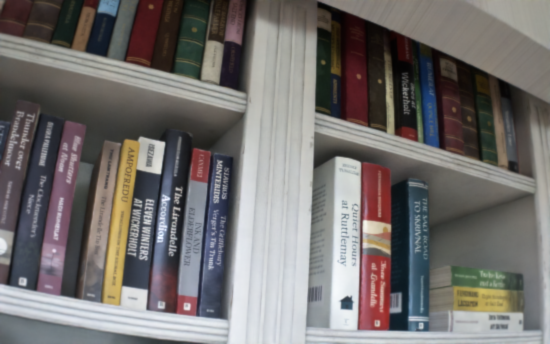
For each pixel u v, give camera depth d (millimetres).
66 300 482
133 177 560
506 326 756
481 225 972
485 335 709
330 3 624
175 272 574
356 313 648
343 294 645
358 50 767
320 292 667
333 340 599
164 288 560
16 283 482
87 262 527
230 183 620
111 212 559
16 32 560
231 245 596
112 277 518
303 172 639
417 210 752
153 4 632
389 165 775
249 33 695
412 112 781
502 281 768
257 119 632
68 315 480
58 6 581
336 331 605
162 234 578
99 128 706
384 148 720
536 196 854
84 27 596
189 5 667
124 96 610
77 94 609
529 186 851
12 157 506
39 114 544
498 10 618
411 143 743
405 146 736
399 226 764
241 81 683
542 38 655
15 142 511
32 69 551
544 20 676
